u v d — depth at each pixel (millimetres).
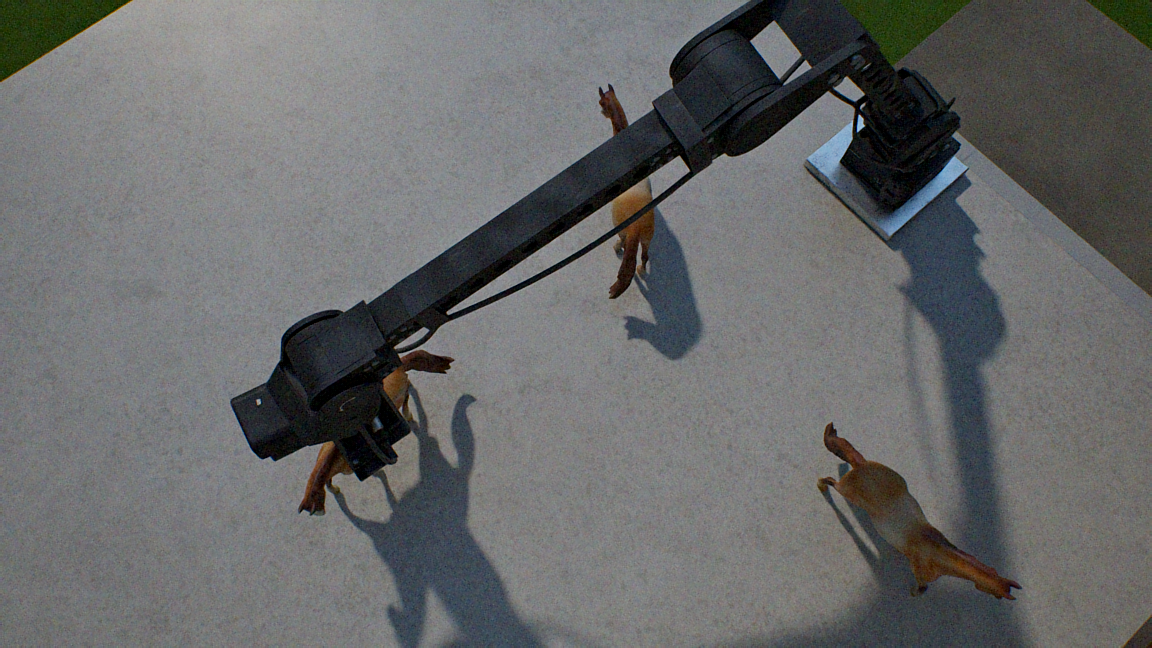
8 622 977
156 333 1086
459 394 1056
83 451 1038
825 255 1110
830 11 656
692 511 1007
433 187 1148
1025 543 991
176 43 1227
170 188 1152
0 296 1104
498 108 1187
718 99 654
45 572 994
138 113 1190
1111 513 1001
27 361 1076
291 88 1201
